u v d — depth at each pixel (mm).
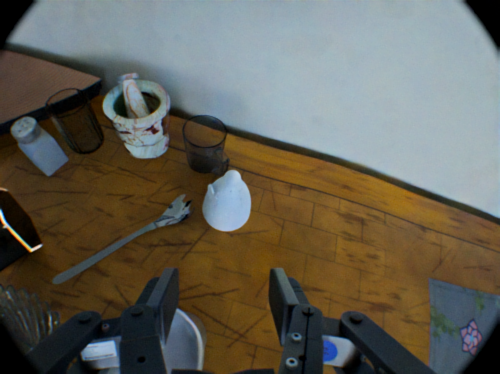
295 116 453
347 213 435
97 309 307
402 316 360
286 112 450
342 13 291
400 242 426
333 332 92
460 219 482
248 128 510
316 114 436
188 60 410
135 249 355
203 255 368
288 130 486
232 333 321
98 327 82
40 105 394
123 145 442
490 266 435
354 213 438
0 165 378
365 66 341
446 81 319
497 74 278
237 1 312
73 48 440
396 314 360
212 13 333
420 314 368
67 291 310
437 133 394
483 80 295
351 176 479
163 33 377
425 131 399
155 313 99
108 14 366
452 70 303
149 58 425
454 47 278
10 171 378
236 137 493
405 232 440
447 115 361
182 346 142
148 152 421
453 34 265
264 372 69
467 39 262
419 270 407
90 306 307
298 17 310
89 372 79
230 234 391
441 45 282
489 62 271
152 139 387
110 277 330
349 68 350
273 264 374
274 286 126
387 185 486
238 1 312
